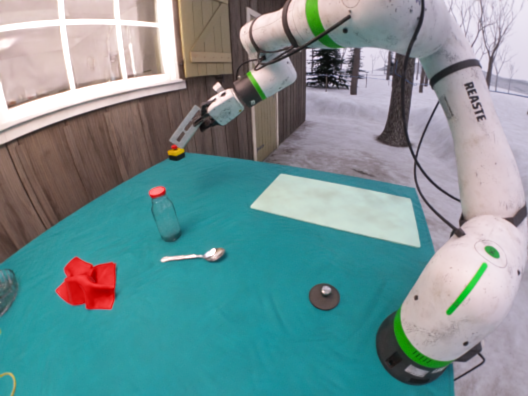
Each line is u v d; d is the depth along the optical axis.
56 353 0.272
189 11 1.253
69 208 0.886
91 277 0.414
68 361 0.266
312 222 0.645
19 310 0.327
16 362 0.220
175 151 1.138
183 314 0.398
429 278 0.221
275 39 0.429
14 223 0.613
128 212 0.729
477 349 0.210
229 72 1.877
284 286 0.458
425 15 0.187
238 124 2.439
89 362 0.277
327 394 0.258
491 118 0.231
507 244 0.178
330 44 0.308
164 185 0.905
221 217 0.691
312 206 0.718
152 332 0.356
